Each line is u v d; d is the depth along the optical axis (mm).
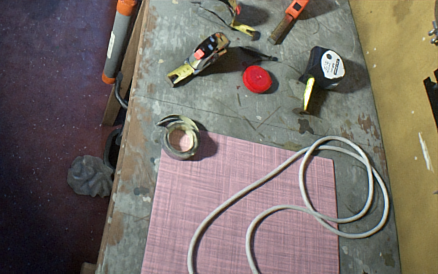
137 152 543
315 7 768
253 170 535
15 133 1517
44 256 1239
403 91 561
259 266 448
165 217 485
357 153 563
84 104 1629
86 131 1553
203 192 510
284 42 698
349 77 660
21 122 1549
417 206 459
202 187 514
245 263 451
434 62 503
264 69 654
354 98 631
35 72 1702
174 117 577
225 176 527
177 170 528
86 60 1767
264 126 584
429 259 402
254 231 478
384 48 638
